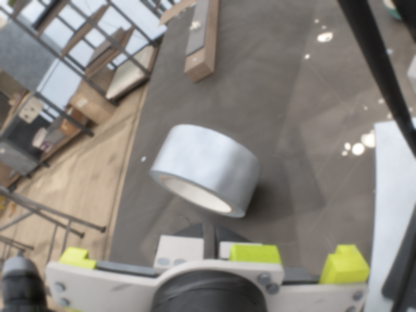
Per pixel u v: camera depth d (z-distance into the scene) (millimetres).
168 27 820
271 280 126
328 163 299
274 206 314
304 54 406
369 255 225
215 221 352
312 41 410
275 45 459
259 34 505
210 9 632
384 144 254
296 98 373
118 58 3744
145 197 458
